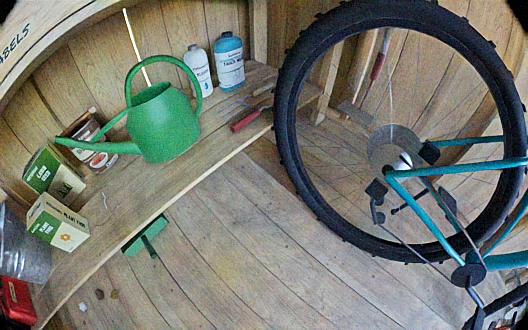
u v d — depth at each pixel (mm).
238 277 560
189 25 620
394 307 452
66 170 388
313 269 571
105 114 593
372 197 385
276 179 768
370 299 489
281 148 594
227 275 563
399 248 441
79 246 365
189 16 585
